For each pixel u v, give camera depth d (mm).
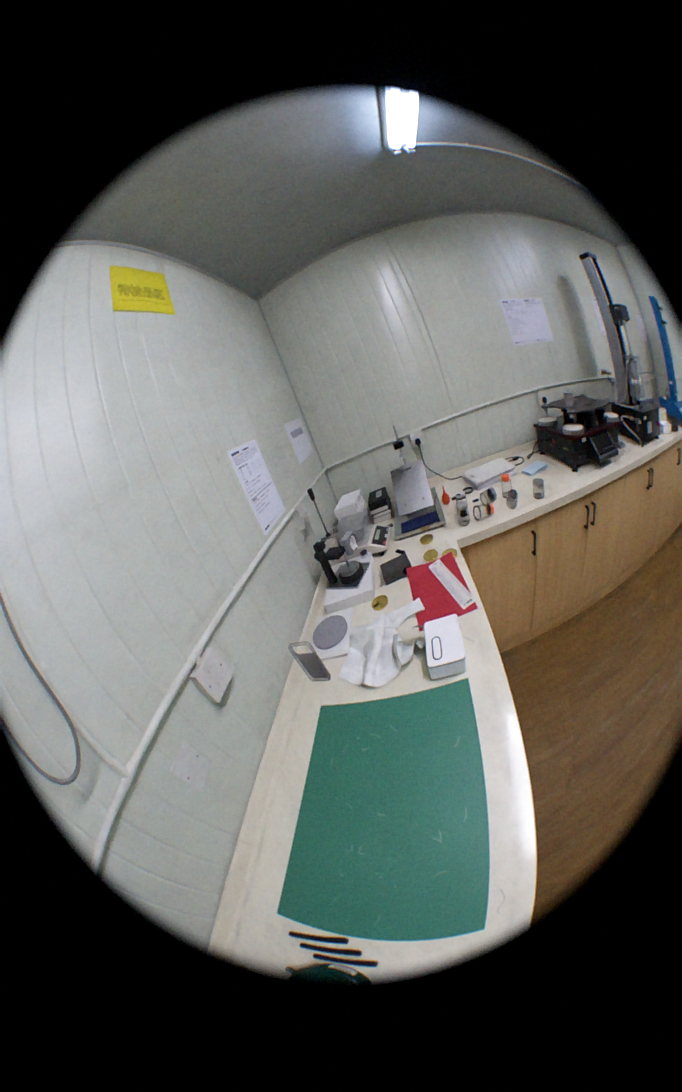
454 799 306
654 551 734
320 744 548
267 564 832
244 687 565
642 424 532
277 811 401
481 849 183
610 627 831
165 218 243
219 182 235
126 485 373
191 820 240
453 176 371
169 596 437
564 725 693
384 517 1501
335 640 842
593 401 785
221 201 337
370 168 379
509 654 1265
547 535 948
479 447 1442
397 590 948
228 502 710
